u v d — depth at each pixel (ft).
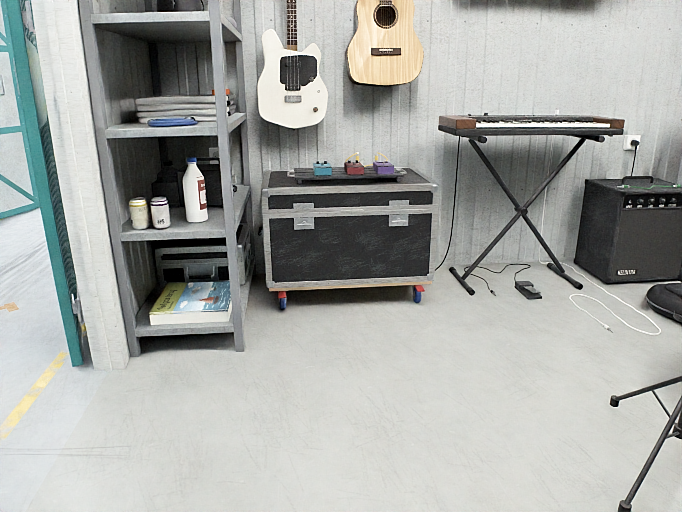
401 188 7.387
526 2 8.369
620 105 9.097
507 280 9.016
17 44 5.046
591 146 9.313
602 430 5.062
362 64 7.908
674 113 9.265
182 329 6.514
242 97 8.319
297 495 4.322
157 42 7.907
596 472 4.502
